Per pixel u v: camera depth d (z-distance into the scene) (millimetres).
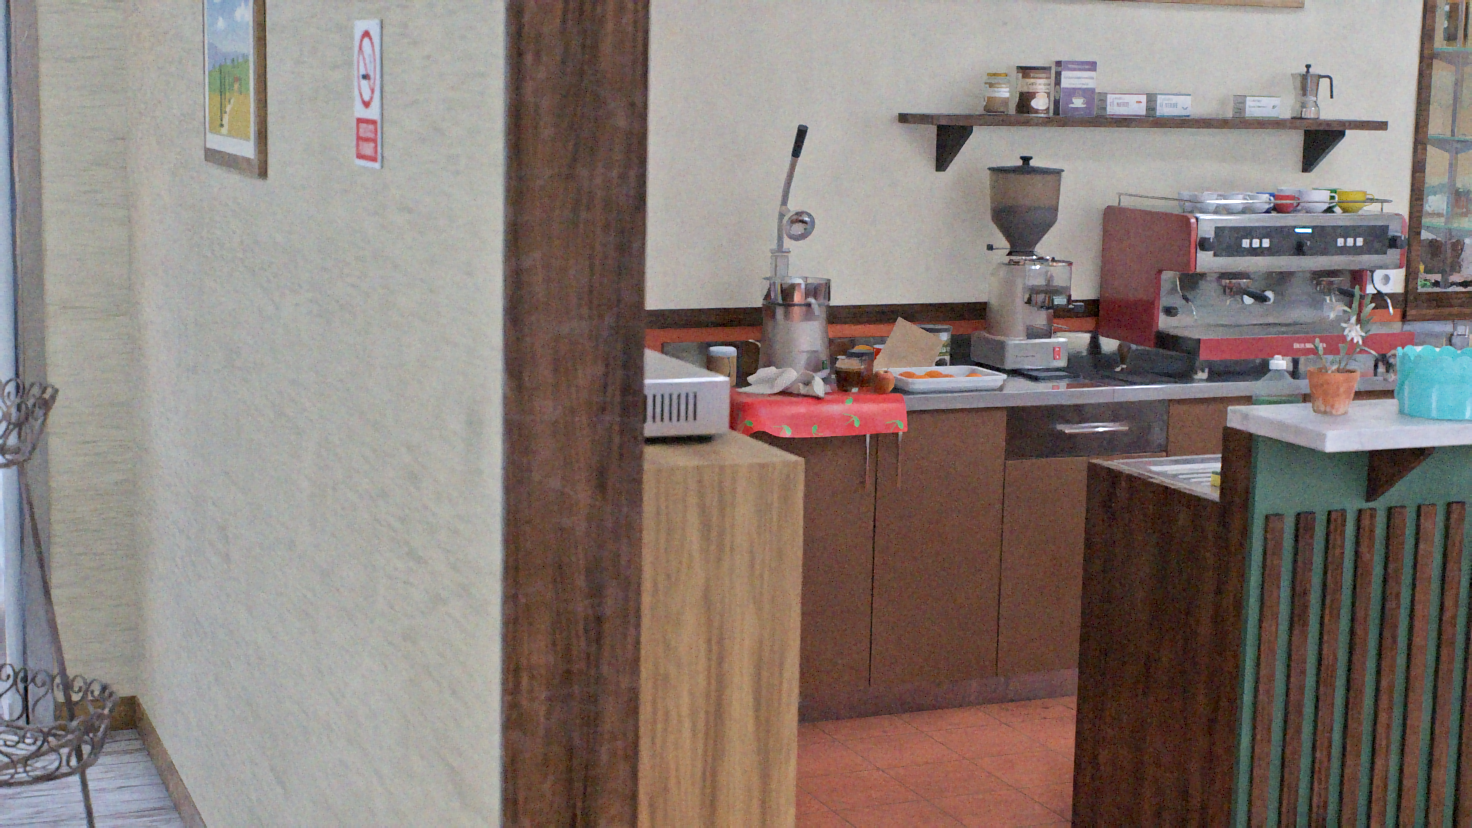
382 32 3143
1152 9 6721
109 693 3622
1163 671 4704
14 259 5633
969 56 6504
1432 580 4587
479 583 2793
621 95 2614
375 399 3266
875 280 6492
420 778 3106
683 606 2926
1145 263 6505
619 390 2668
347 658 3504
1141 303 6533
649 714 2930
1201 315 6576
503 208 2595
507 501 2633
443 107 2863
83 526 5713
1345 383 4350
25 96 5497
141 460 5587
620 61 2607
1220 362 6725
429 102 2925
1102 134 6718
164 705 5380
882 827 5206
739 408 5718
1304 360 6818
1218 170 6898
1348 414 4388
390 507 3207
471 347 2786
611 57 2602
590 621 2697
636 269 2653
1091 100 6499
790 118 6312
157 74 5096
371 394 3288
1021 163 6624
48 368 5621
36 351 5596
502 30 2613
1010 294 6378
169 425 5132
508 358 2608
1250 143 6930
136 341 5587
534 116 2577
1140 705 4791
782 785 3023
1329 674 4501
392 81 3101
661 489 2889
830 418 5778
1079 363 6628
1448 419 4338
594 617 2699
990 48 6527
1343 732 4555
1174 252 6366
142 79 5317
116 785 5382
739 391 5885
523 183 2583
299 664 3855
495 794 2763
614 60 2604
